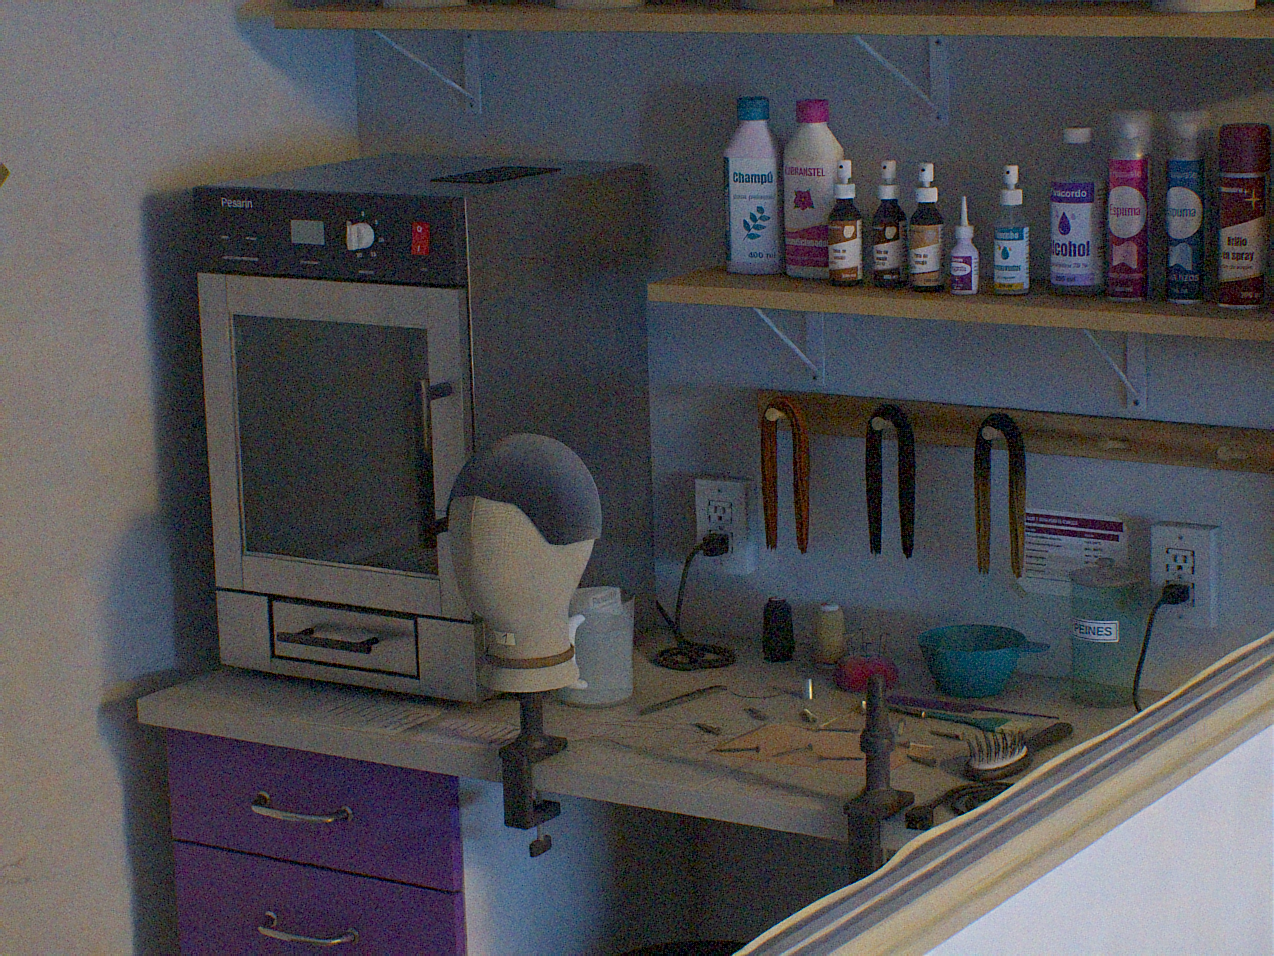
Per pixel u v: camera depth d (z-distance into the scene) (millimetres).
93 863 3995
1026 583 3880
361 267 3762
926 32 3522
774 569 4079
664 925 4136
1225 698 1786
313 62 4226
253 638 3967
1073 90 3724
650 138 4061
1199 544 3709
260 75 4137
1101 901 1742
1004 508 3879
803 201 3835
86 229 3888
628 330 4000
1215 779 1874
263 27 4134
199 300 3912
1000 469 3872
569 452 3554
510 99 4169
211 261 3889
